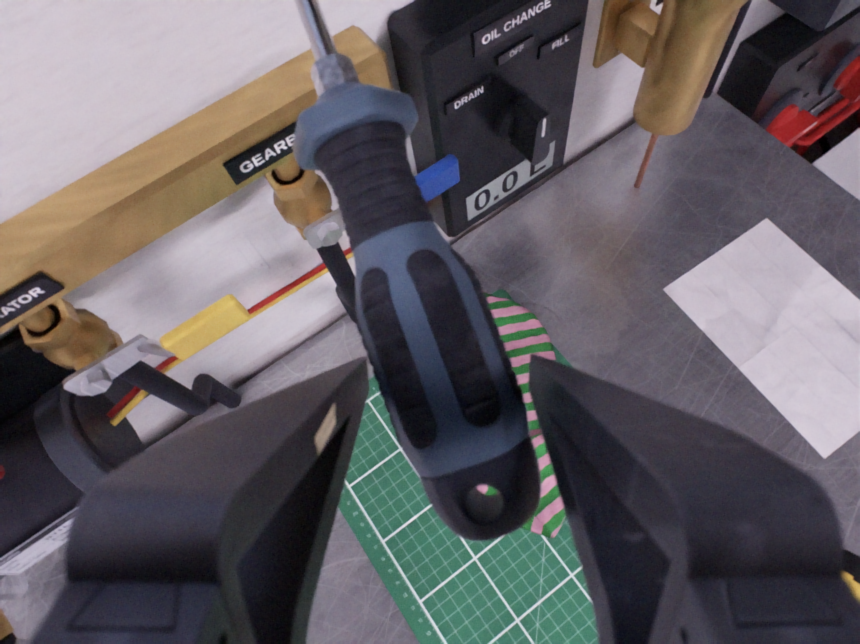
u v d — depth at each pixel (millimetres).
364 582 422
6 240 217
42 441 303
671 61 390
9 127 234
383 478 450
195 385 411
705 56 380
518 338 487
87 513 70
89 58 233
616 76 497
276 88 238
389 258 129
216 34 258
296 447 94
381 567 422
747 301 489
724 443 84
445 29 293
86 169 268
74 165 263
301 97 236
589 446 101
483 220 573
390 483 448
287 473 90
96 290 326
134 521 69
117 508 70
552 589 406
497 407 124
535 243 533
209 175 234
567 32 342
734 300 490
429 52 291
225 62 271
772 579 68
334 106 130
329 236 284
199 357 434
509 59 328
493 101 351
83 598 67
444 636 399
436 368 123
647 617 96
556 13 326
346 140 133
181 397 356
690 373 467
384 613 412
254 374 526
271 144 239
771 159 549
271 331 467
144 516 69
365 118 131
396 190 133
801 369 459
